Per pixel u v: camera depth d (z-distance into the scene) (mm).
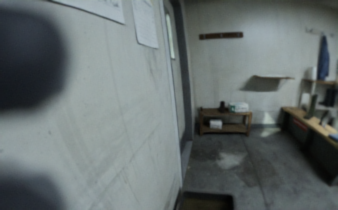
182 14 1375
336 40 885
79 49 196
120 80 331
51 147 153
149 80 509
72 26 170
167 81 744
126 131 361
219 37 1682
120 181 321
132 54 380
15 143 100
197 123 2396
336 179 555
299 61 1366
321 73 1176
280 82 1626
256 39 1516
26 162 111
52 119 158
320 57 1124
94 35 226
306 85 1434
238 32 1555
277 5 1147
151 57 522
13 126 98
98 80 254
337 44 902
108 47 274
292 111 1483
